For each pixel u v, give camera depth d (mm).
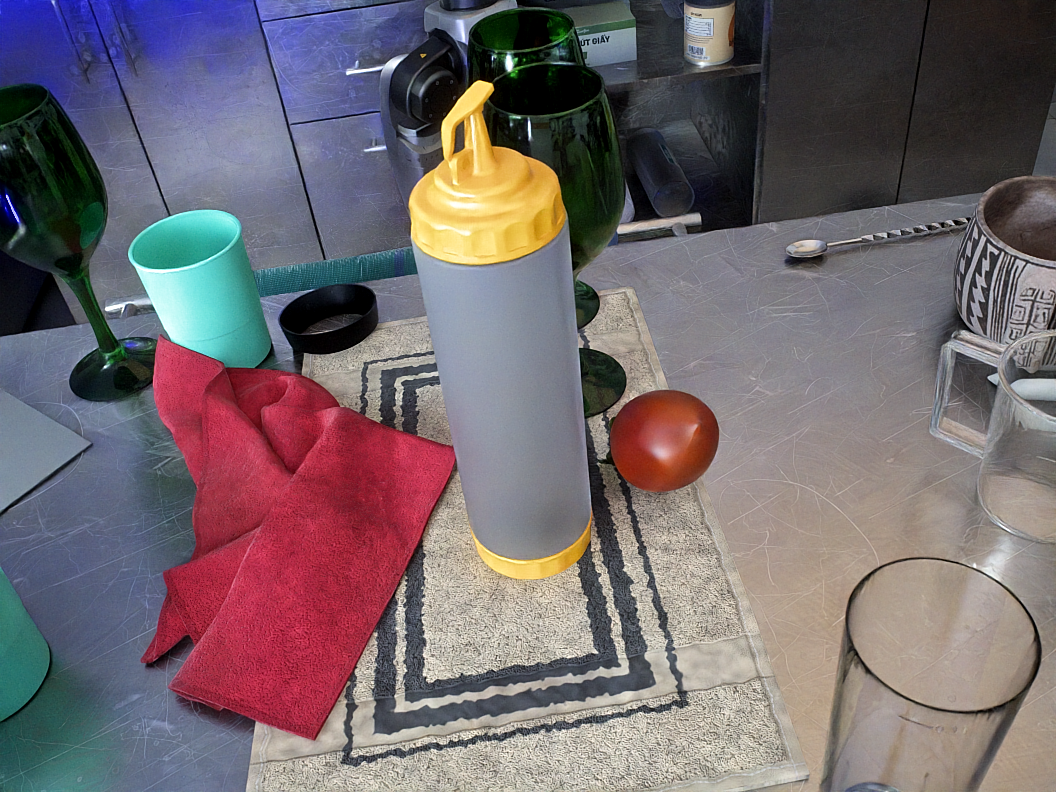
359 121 1889
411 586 536
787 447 593
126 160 1883
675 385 645
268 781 457
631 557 536
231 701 482
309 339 681
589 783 442
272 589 518
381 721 475
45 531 599
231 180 1937
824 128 2016
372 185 1981
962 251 638
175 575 539
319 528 544
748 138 2097
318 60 1803
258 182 1947
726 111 2238
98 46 1738
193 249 697
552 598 521
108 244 1995
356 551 542
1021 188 653
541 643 500
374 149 1884
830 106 1985
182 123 1849
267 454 594
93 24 1712
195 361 673
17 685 496
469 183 394
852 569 521
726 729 455
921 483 561
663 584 520
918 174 2114
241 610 514
